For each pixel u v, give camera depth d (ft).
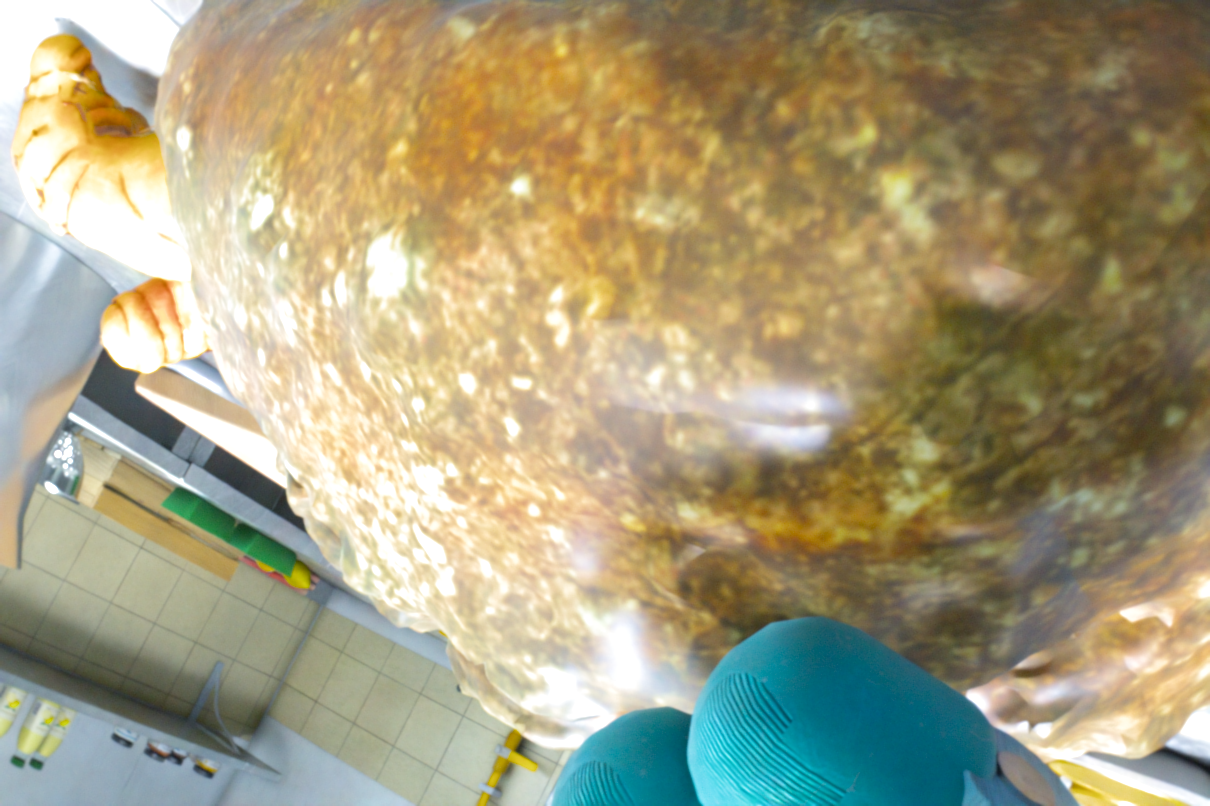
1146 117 0.282
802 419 0.319
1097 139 0.284
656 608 0.375
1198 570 0.349
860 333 0.304
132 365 0.978
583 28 0.350
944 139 0.294
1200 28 0.284
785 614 0.359
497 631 0.416
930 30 0.306
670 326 0.326
